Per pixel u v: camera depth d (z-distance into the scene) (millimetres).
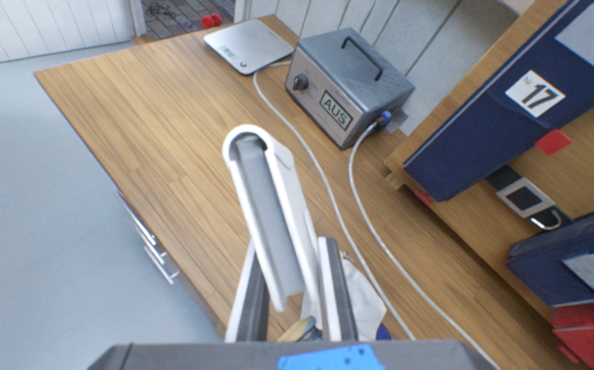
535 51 343
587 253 407
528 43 344
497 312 627
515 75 368
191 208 551
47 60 1685
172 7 2237
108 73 652
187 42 774
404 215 689
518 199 479
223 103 703
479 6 580
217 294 490
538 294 497
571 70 329
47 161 1404
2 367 1015
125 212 1388
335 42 699
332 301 98
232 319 92
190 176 584
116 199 1406
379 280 587
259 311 97
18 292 1128
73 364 1070
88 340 1116
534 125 380
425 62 706
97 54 1809
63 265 1213
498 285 664
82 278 1209
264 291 110
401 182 695
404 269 616
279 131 709
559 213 450
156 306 1233
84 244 1273
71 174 1405
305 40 668
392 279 596
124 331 1161
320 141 731
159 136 609
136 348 73
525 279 500
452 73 676
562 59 330
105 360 71
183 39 775
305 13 877
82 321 1139
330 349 71
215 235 539
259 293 104
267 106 740
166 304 1247
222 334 1057
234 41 802
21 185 1319
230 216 565
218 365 69
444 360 68
